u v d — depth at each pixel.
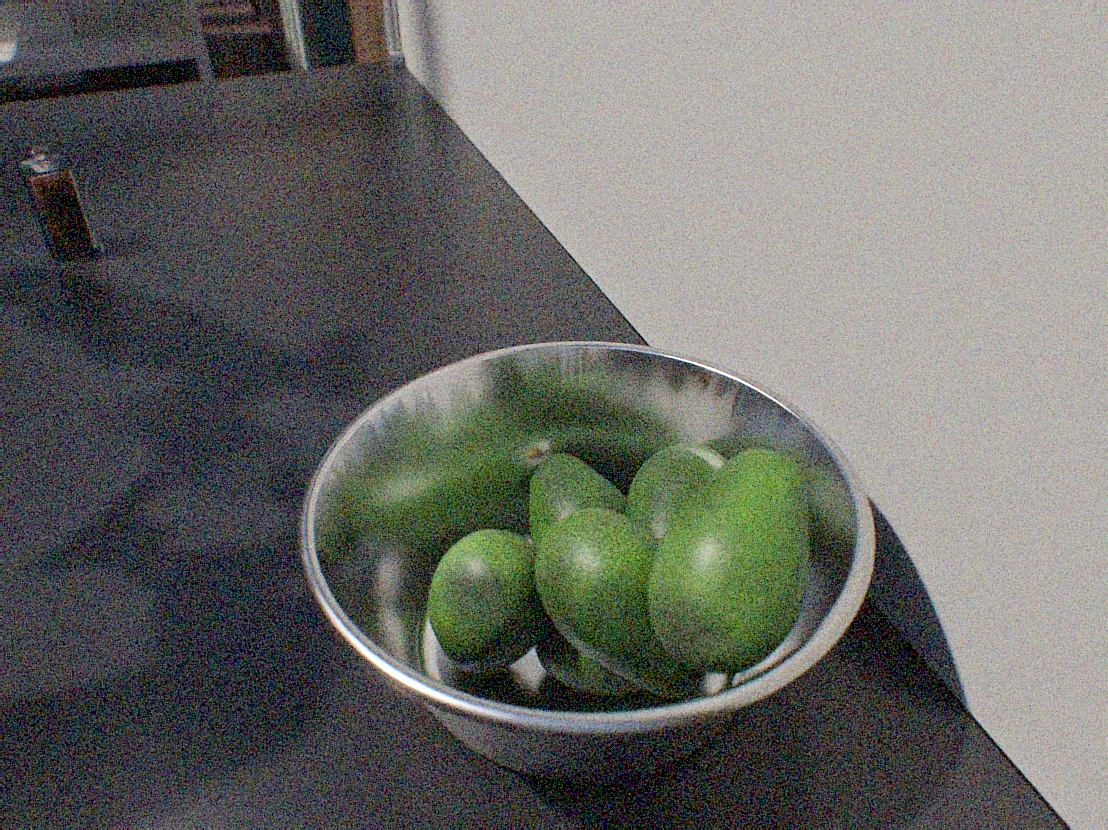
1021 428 0.363
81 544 0.529
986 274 0.363
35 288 0.779
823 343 0.479
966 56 0.349
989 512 0.390
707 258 0.578
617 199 0.692
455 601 0.393
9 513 0.551
